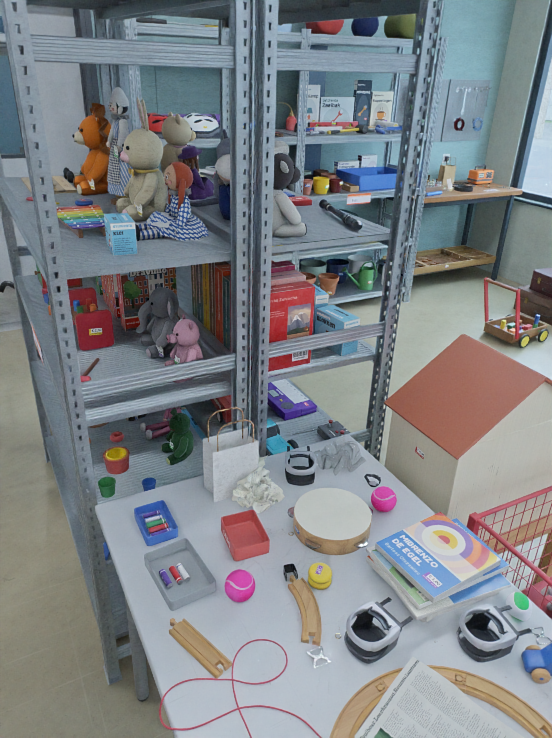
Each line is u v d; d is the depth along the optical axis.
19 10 1.072
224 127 2.654
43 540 2.447
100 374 1.752
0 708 1.823
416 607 1.227
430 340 4.373
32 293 2.326
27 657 1.976
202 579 1.332
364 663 1.164
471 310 4.947
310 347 1.758
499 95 5.429
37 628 2.074
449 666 1.165
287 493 1.613
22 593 2.206
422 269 5.192
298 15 2.005
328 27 3.784
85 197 2.048
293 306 1.734
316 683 1.124
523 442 1.751
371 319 4.703
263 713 1.070
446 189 5.184
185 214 1.588
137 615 1.247
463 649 1.194
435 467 1.734
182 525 1.490
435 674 1.134
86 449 1.512
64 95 3.942
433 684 1.117
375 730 1.048
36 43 1.114
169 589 1.305
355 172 4.770
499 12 5.085
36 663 1.957
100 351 1.887
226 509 1.548
